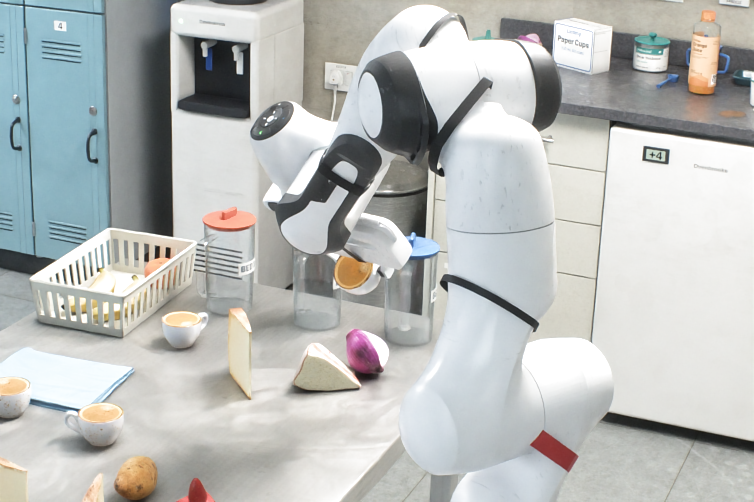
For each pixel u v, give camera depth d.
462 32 1.602
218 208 4.659
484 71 1.499
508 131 1.442
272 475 2.049
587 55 4.137
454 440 1.442
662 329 3.934
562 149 3.923
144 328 2.508
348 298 4.574
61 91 4.660
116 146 4.711
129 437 2.138
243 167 4.576
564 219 3.983
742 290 3.812
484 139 1.439
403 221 4.465
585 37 4.128
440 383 1.461
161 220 5.061
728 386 3.909
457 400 1.449
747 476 3.835
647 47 4.179
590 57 4.131
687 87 4.051
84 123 4.663
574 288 4.034
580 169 3.920
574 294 4.039
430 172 4.090
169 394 2.275
